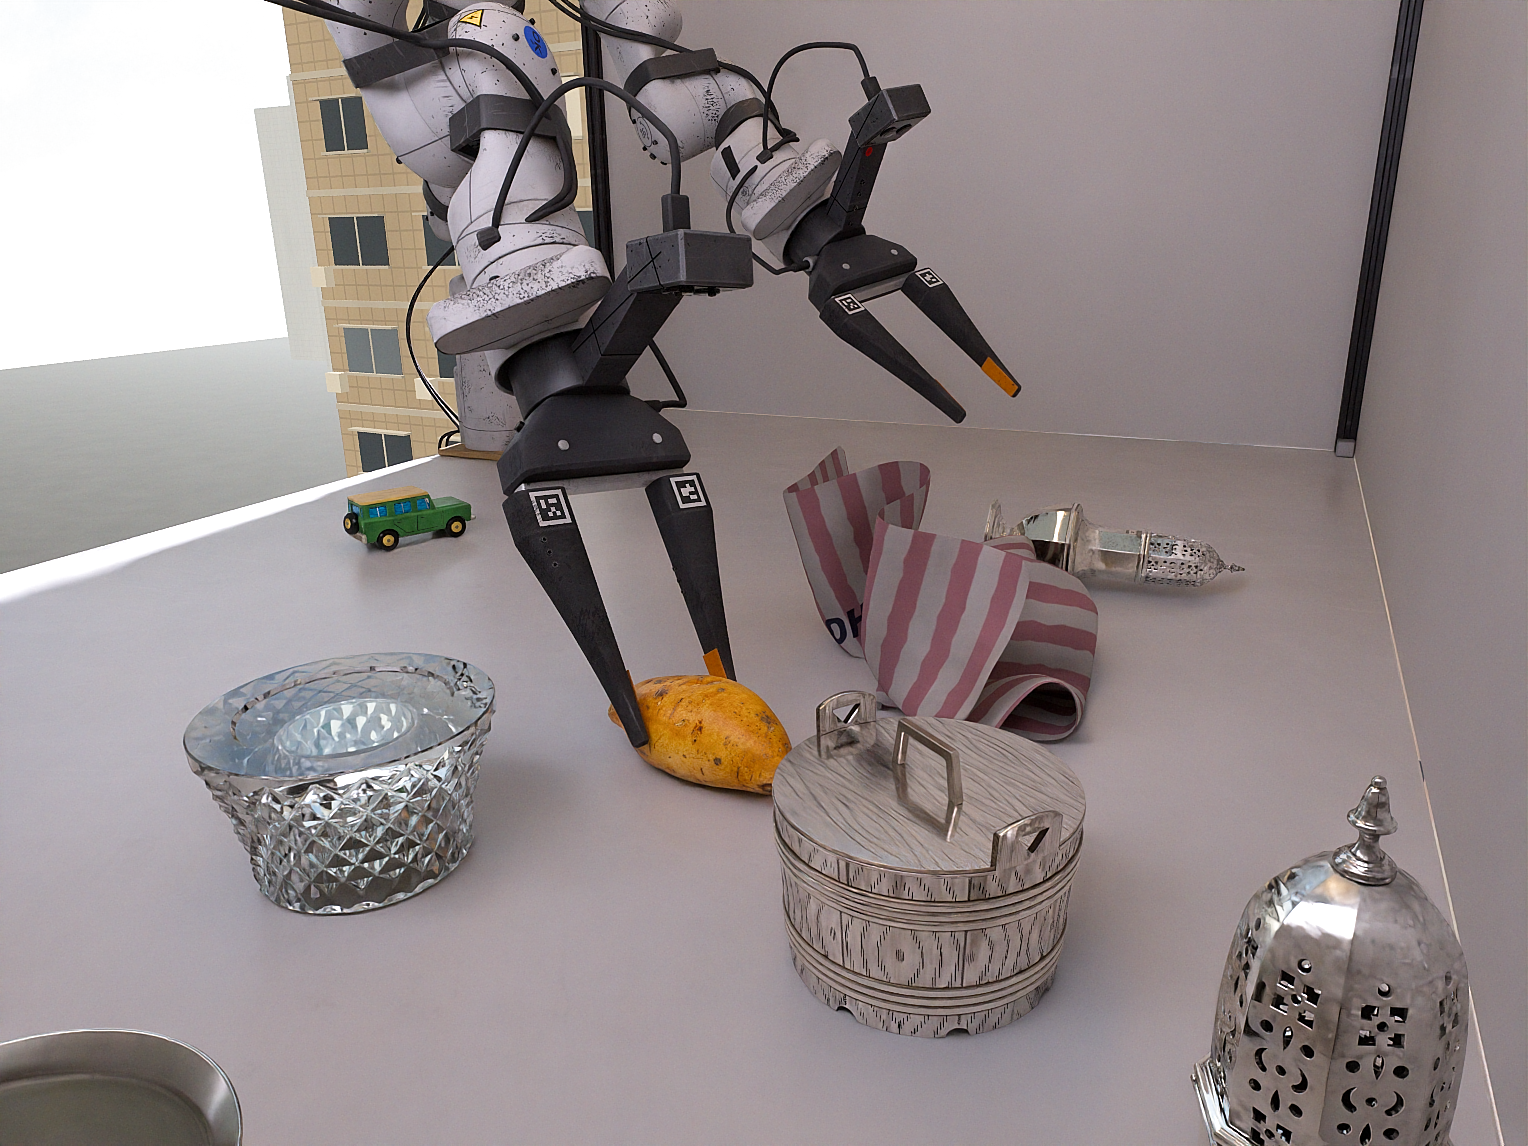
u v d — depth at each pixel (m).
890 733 0.426
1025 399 1.389
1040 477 1.147
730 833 0.487
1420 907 0.168
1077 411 1.365
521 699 0.629
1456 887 0.422
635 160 1.526
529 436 0.529
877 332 0.814
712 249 0.472
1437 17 0.930
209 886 0.454
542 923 0.426
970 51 1.297
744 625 0.739
